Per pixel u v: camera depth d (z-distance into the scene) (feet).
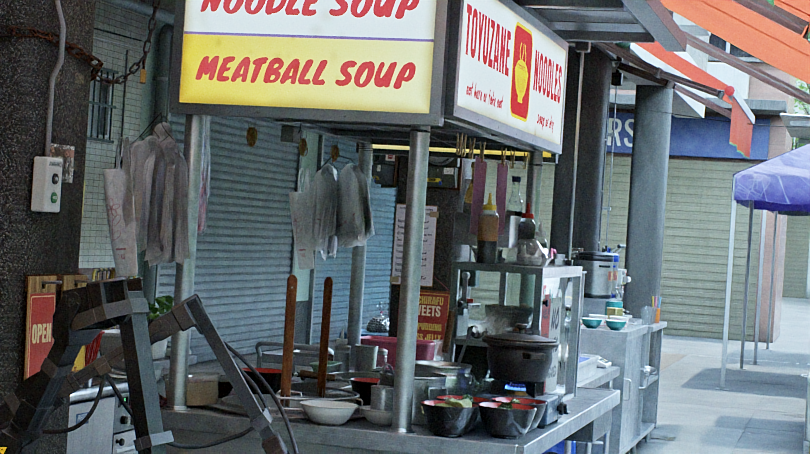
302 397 15.675
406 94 13.861
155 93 45.343
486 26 14.982
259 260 54.316
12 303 12.551
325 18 14.066
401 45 13.881
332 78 14.039
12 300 12.551
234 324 52.445
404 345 13.980
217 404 14.930
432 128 15.962
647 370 34.339
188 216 14.536
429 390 14.552
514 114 16.458
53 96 12.680
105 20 42.325
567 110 41.002
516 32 16.302
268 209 54.868
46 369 7.109
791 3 17.338
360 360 19.306
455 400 14.012
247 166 52.692
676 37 18.462
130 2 40.848
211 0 14.349
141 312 7.056
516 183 19.447
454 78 13.952
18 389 8.476
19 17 12.527
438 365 15.764
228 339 52.014
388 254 69.540
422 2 13.838
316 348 25.031
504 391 15.424
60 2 12.847
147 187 14.198
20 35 12.512
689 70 37.470
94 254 42.552
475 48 14.609
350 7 14.007
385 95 13.910
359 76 13.975
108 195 14.330
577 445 31.583
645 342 34.530
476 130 15.888
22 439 7.121
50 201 12.615
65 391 8.390
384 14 13.926
